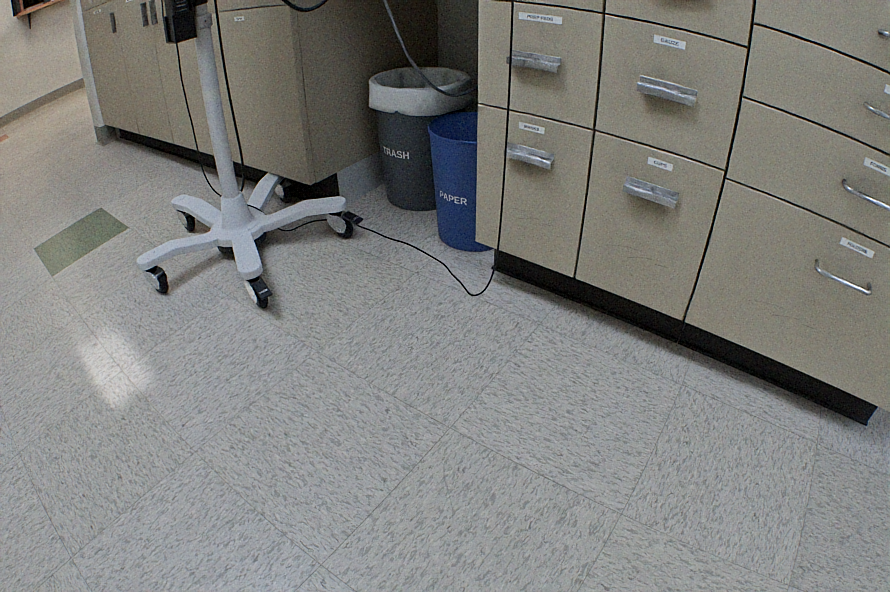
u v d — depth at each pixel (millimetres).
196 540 634
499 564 626
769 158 606
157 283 1066
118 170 1783
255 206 1272
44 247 1322
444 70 1314
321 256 1208
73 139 2301
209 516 669
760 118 585
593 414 829
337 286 1114
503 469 751
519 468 751
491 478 739
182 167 1723
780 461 714
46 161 2059
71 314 1045
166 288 1083
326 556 634
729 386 858
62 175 1840
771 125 580
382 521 682
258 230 1185
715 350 914
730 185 668
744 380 867
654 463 742
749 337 769
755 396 834
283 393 872
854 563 533
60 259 1255
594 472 738
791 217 626
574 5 661
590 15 656
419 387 886
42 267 1225
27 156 2215
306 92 1132
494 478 739
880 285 568
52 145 2290
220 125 1032
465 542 655
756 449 740
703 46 582
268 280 1136
